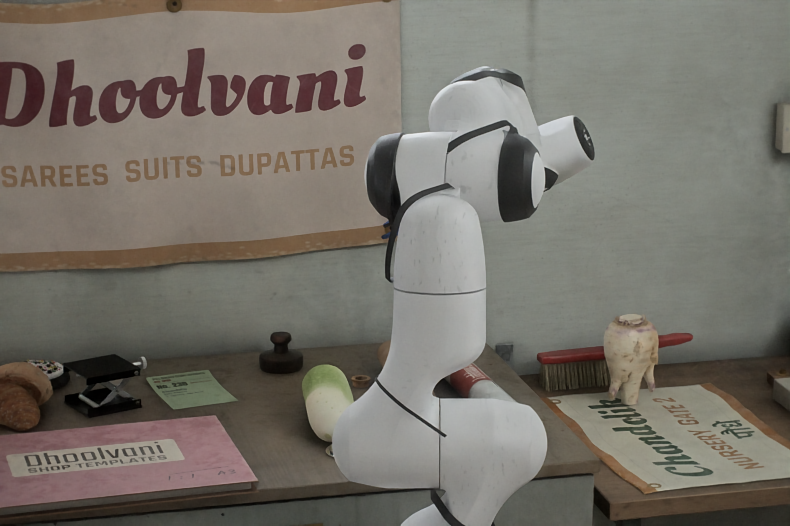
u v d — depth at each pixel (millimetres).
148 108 3380
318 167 3469
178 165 3415
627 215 3631
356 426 2488
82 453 2977
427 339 2456
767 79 3628
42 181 3369
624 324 3433
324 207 3491
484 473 2482
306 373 3395
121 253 3420
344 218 3503
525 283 3619
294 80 3418
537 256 3611
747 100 3629
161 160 3407
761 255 3711
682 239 3667
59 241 3401
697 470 3181
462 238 2447
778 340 3762
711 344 3733
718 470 3180
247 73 3399
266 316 3524
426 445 2475
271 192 3456
